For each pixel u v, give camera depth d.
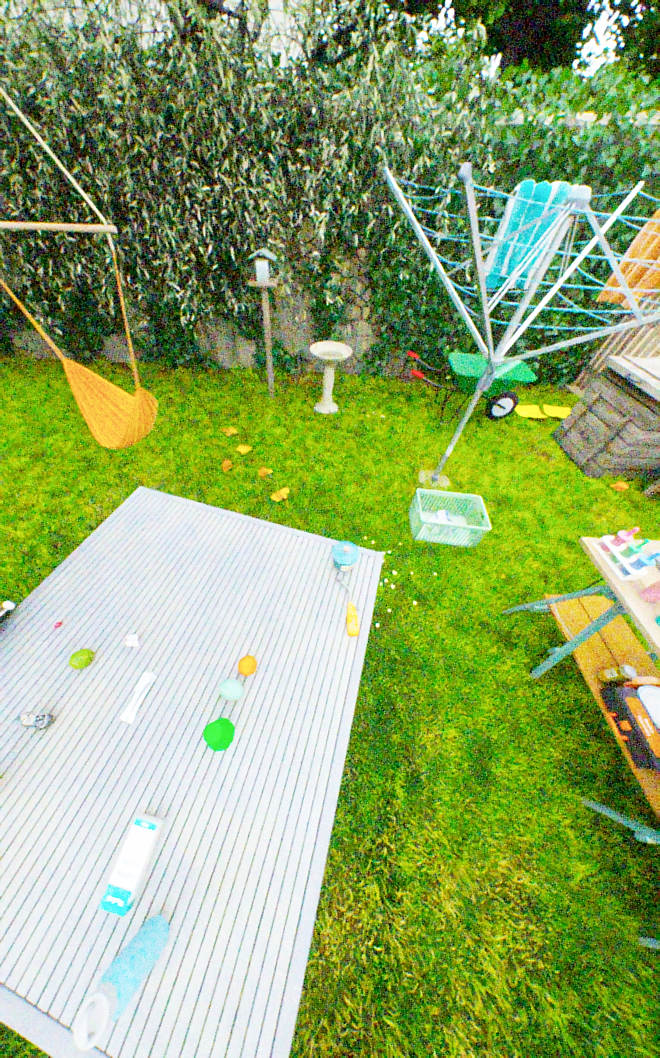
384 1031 0.969
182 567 1.190
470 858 1.223
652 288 1.706
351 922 1.108
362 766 1.400
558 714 1.546
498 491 2.673
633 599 1.148
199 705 0.889
